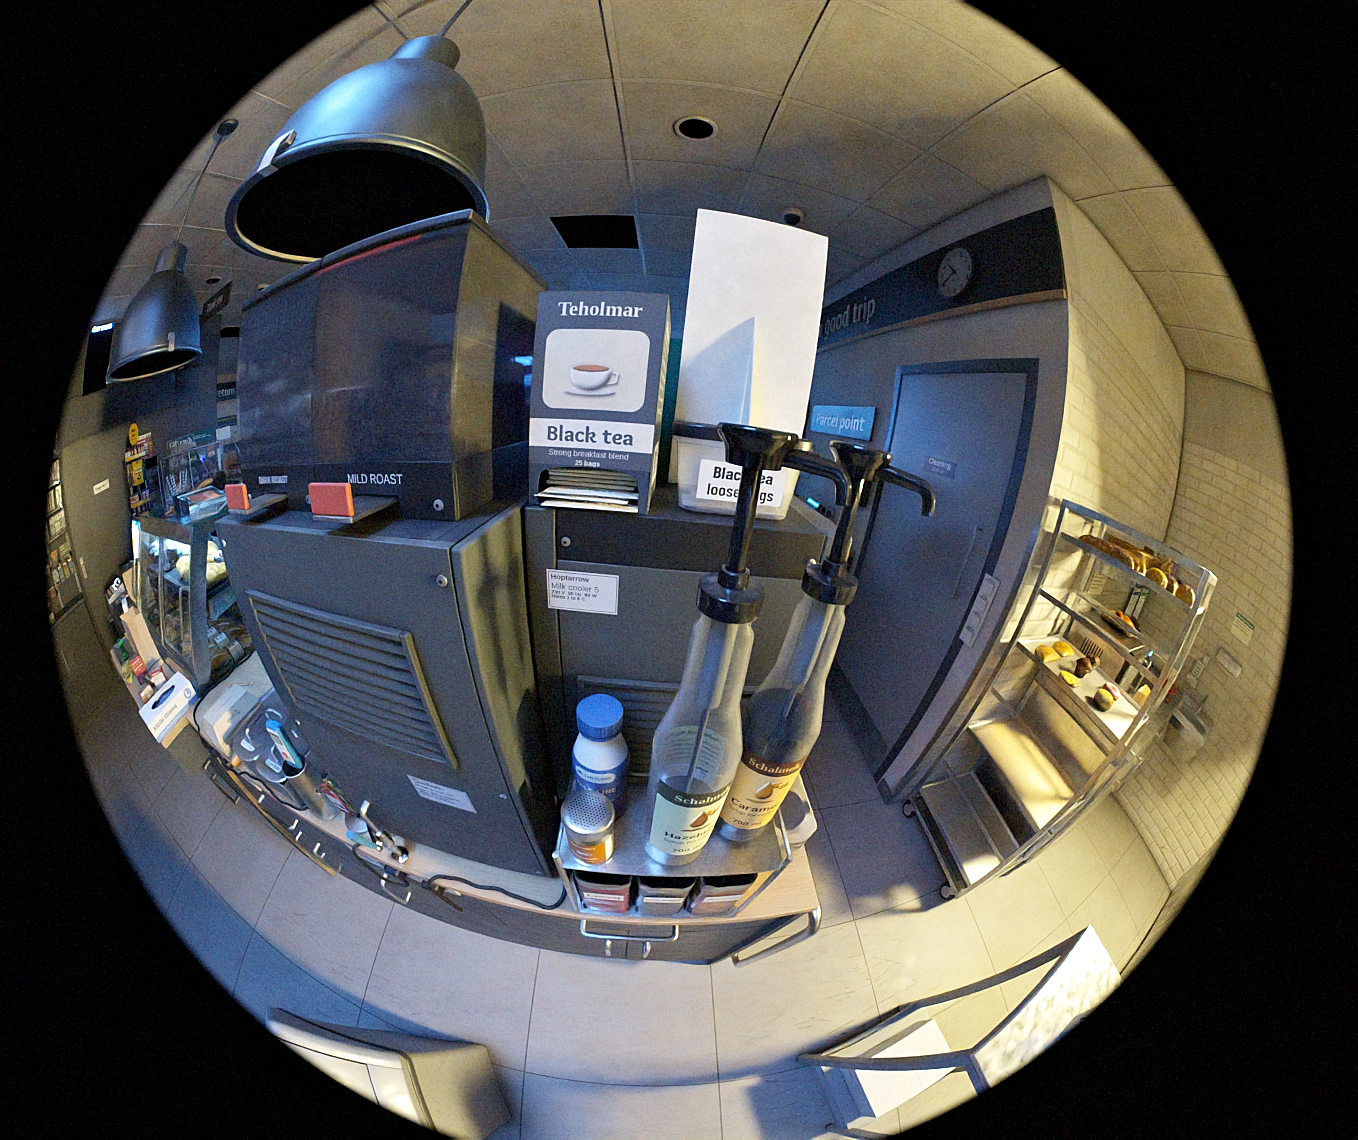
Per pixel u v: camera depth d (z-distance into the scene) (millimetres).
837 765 1652
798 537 291
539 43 291
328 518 173
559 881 411
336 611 205
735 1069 306
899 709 1495
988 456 1072
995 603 1018
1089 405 653
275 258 234
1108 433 683
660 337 235
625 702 350
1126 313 460
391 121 121
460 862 396
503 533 249
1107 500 783
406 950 529
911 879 960
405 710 234
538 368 243
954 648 1204
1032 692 1066
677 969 715
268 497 200
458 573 194
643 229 1872
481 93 478
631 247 2167
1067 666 783
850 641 2082
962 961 485
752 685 350
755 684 349
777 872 292
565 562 295
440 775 277
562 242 2046
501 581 251
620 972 688
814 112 605
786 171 1050
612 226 1823
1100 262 405
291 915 365
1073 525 824
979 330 1009
